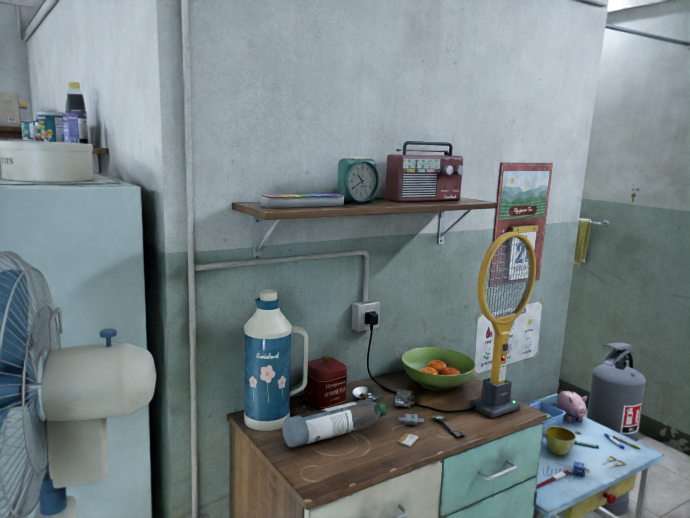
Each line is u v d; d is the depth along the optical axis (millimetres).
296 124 1477
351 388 1711
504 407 1582
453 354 1847
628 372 2338
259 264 1484
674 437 2957
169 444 1465
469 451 1444
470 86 1789
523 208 2042
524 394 2276
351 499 1246
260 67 1393
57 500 933
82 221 1257
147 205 1453
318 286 1617
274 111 1436
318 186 1551
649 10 2884
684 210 2817
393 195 1579
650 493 2572
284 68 1428
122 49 1524
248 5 1347
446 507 1436
